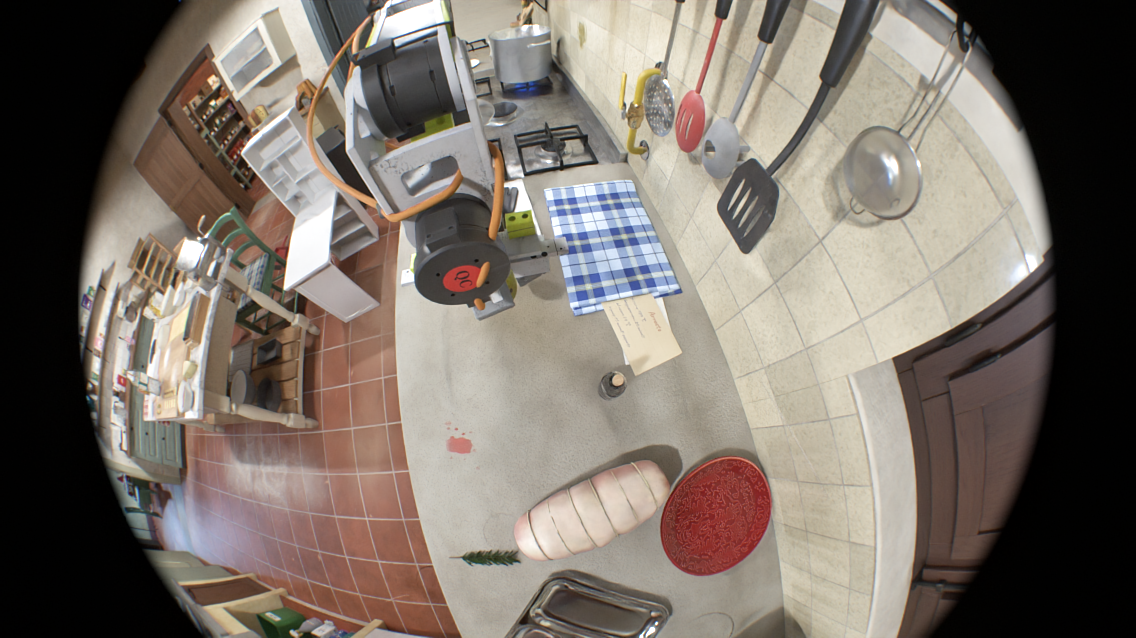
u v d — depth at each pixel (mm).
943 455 101
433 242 137
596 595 316
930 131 66
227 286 728
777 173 270
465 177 161
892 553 105
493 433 439
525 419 449
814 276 257
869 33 70
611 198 640
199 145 960
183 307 581
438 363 487
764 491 360
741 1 180
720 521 355
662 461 417
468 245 147
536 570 340
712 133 265
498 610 300
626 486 335
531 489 401
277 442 1116
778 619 238
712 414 446
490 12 1156
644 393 465
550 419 449
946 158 61
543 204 638
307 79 1249
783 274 309
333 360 1373
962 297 73
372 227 1670
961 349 101
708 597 298
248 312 1058
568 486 403
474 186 170
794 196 256
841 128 160
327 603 685
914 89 62
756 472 375
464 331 512
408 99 125
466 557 339
